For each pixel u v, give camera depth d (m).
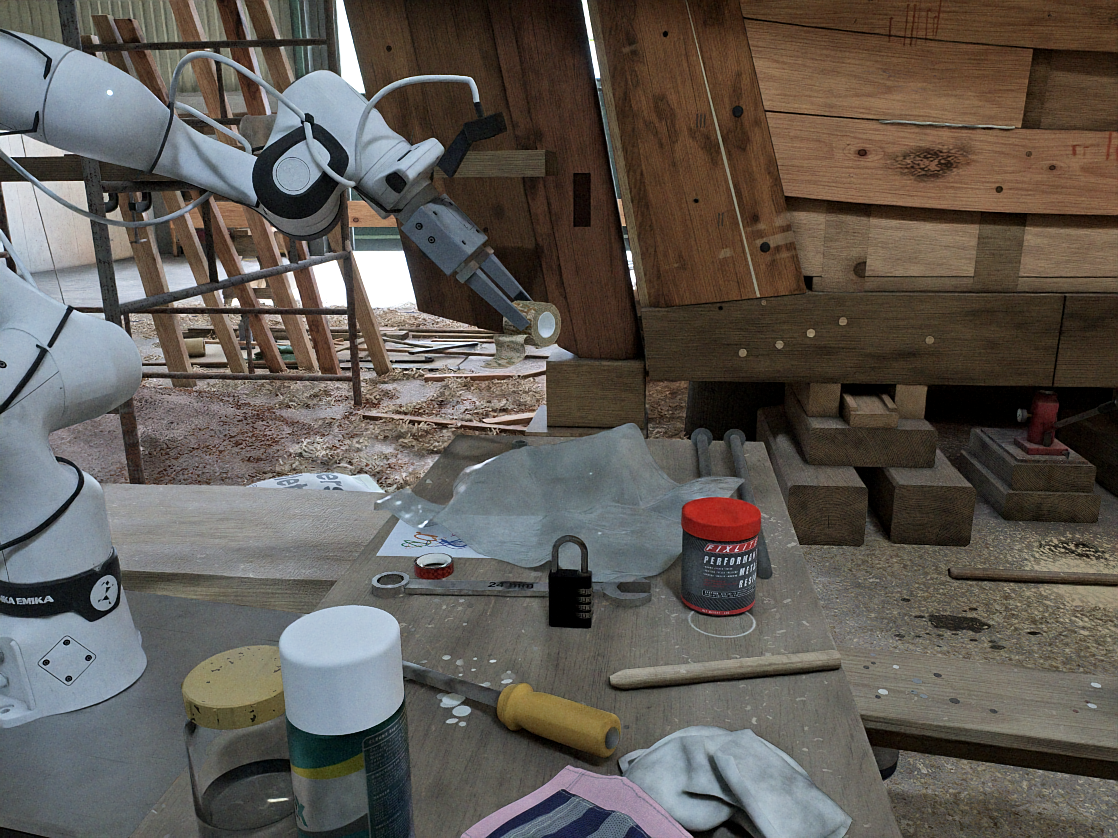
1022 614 2.323
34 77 0.929
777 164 2.784
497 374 5.046
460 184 3.050
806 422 2.964
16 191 10.910
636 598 0.865
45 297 0.896
